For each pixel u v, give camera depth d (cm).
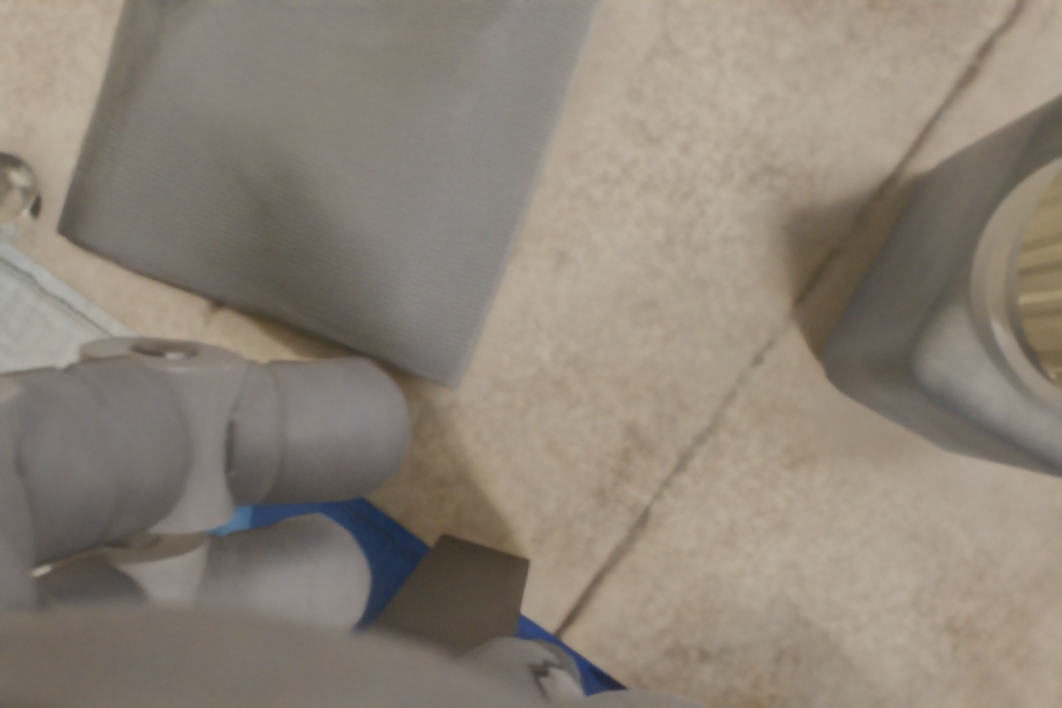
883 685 43.0
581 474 43.3
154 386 10.9
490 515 43.7
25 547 7.6
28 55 43.7
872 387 35.5
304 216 41.2
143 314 44.2
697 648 43.5
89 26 43.4
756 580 43.1
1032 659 42.4
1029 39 40.6
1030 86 40.7
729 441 42.6
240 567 13.2
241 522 44.4
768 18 41.2
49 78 43.8
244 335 44.0
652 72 41.8
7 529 7.4
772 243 41.9
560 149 42.3
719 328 42.3
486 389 43.2
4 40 43.8
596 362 42.9
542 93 40.3
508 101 39.9
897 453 42.1
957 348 29.8
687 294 42.4
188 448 11.1
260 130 42.0
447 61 39.5
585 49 41.1
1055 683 42.4
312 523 13.9
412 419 43.7
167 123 42.8
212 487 11.7
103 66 43.5
